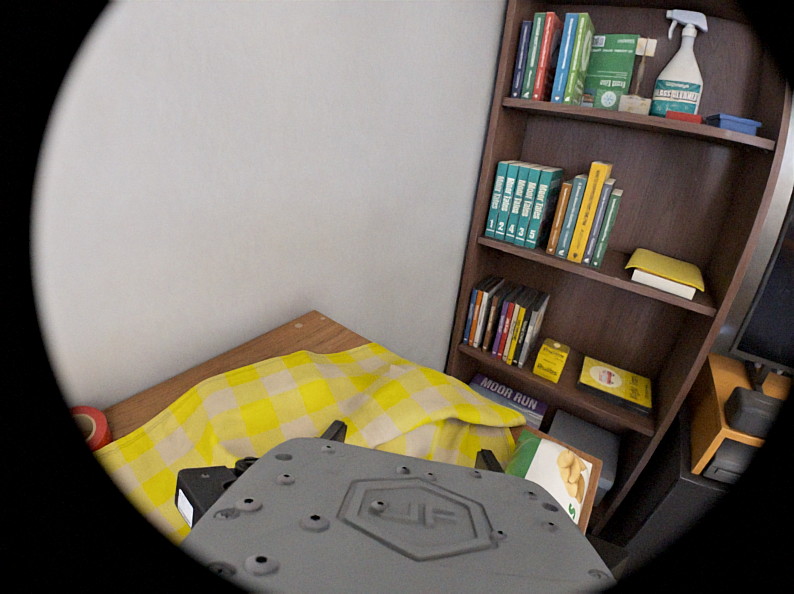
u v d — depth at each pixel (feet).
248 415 0.940
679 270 2.474
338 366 1.228
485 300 3.170
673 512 1.992
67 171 0.718
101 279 0.856
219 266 1.174
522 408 3.689
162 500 0.699
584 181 2.501
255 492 0.245
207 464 0.825
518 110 2.962
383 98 1.640
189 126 0.961
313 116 1.334
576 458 0.778
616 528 2.722
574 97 2.479
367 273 1.931
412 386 1.063
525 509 0.298
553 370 2.974
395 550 0.207
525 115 3.153
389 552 0.199
